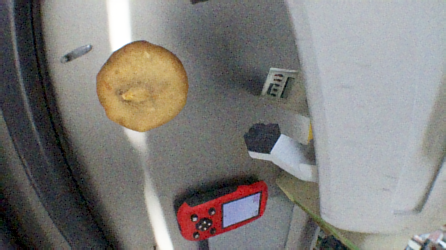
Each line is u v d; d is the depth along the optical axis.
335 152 0.075
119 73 0.162
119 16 0.157
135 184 0.211
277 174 0.314
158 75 0.178
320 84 0.063
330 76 0.060
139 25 0.168
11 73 0.096
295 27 0.058
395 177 0.064
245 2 0.208
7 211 0.134
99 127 0.178
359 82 0.055
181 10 0.181
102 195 0.196
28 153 0.116
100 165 0.188
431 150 0.051
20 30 0.093
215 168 0.255
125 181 0.205
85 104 0.166
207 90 0.220
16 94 0.102
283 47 0.249
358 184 0.077
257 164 0.286
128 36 0.167
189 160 0.234
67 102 0.157
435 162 0.052
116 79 0.163
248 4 0.210
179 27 0.186
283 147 0.116
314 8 0.050
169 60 0.181
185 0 0.180
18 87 0.101
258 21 0.222
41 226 0.166
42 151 0.122
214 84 0.221
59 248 0.182
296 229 0.407
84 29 0.146
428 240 2.498
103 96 0.163
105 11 0.150
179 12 0.181
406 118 0.051
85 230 0.155
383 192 0.071
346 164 0.075
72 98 0.158
